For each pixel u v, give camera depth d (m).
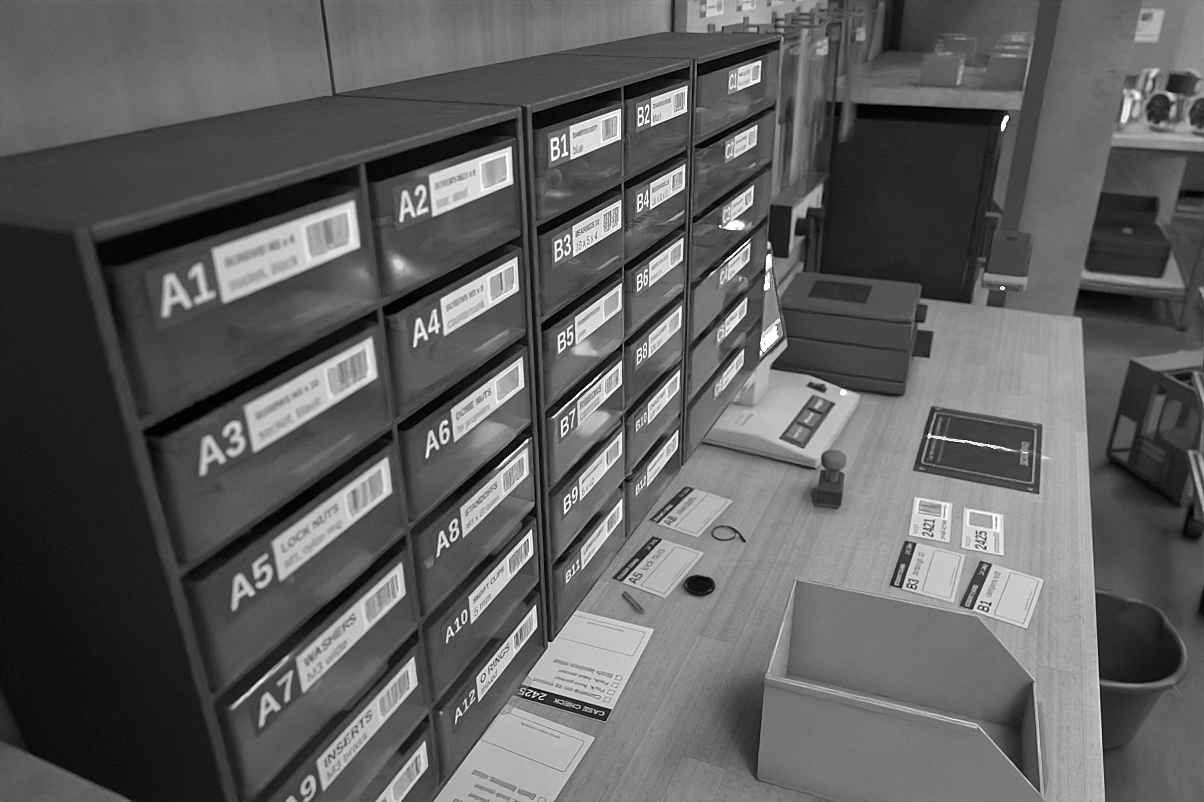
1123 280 4.291
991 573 1.106
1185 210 6.246
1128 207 5.139
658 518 1.222
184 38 0.507
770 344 1.473
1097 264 4.369
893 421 1.474
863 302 1.553
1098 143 2.568
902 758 0.763
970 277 2.013
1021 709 0.869
